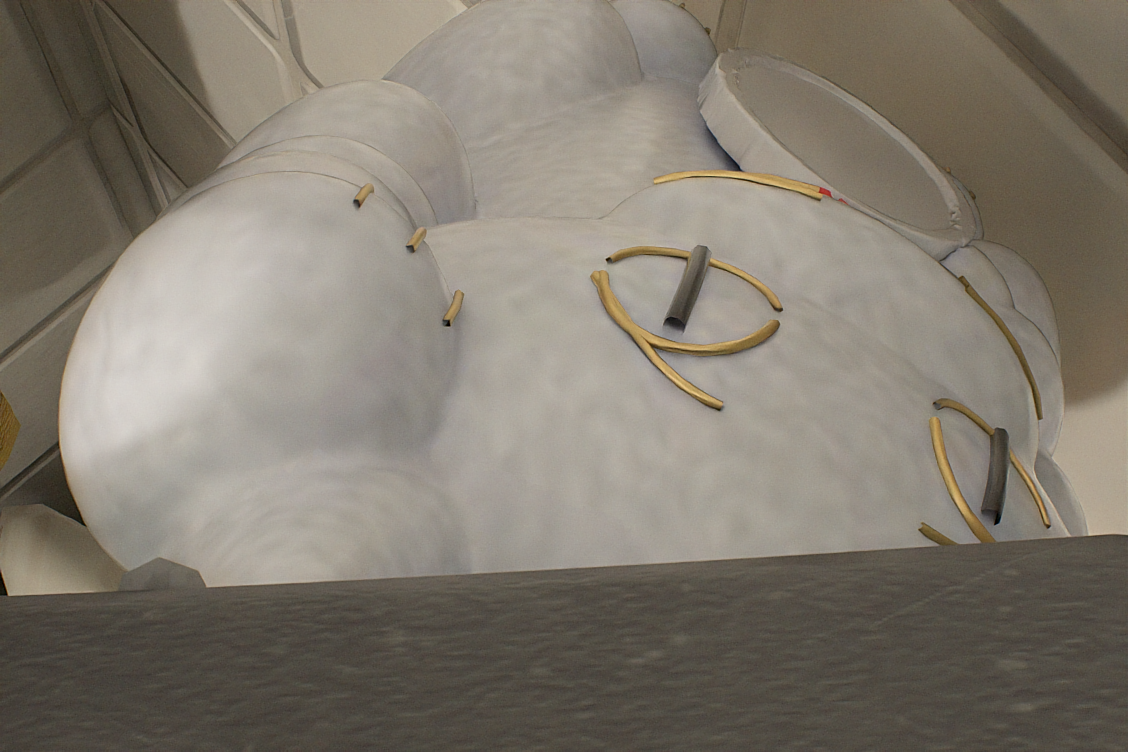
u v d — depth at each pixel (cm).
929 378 11.9
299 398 10.3
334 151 14.1
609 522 10.5
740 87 17.8
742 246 12.1
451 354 10.9
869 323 12.0
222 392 10.2
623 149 16.8
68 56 62.6
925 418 11.5
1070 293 22.7
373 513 9.9
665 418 10.8
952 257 16.9
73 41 62.2
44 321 75.6
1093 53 19.0
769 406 11.0
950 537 11.1
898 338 12.0
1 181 65.5
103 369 10.5
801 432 11.0
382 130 14.8
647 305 11.3
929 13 21.0
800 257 12.0
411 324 10.5
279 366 10.2
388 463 10.5
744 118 16.7
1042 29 19.4
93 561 68.3
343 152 14.1
